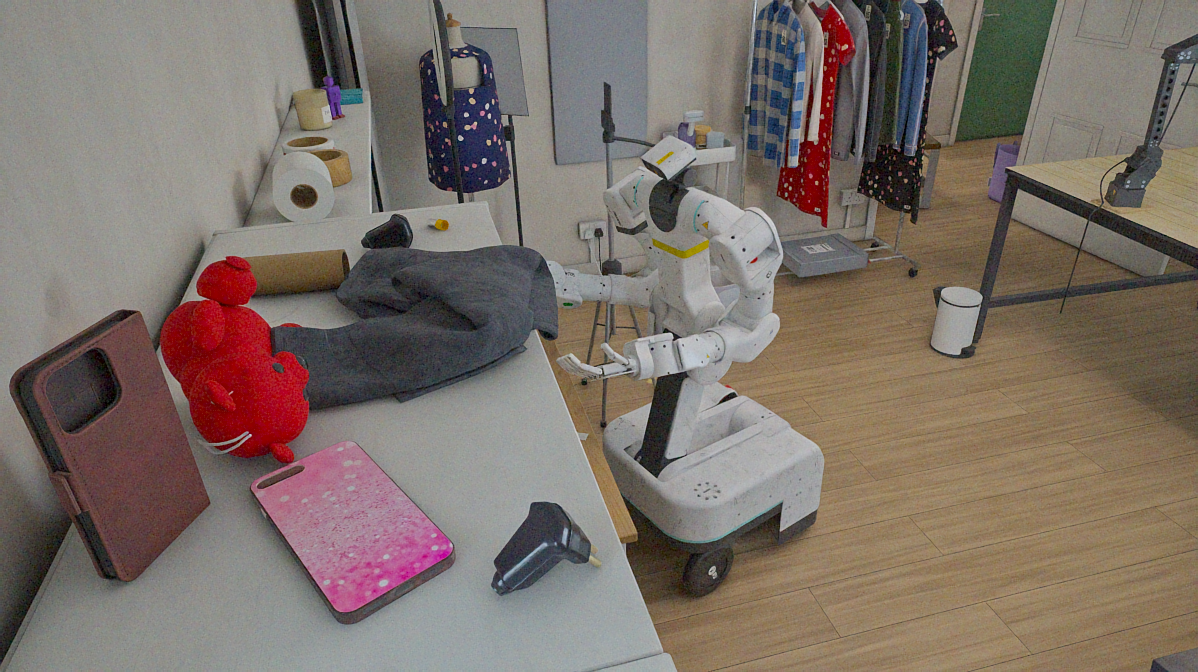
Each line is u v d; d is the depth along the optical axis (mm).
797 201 4022
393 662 424
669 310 2187
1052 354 3517
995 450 2925
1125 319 3782
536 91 3817
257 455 575
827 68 3577
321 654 430
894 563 2445
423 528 501
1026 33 6228
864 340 3673
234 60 1400
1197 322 3737
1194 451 2895
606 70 3829
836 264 4106
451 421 621
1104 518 2600
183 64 1057
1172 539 2512
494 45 3286
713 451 2344
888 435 3022
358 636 440
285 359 576
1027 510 2640
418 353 655
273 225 1024
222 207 1140
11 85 581
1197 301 3923
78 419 447
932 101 6220
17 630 483
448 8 3540
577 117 3901
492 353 662
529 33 3682
